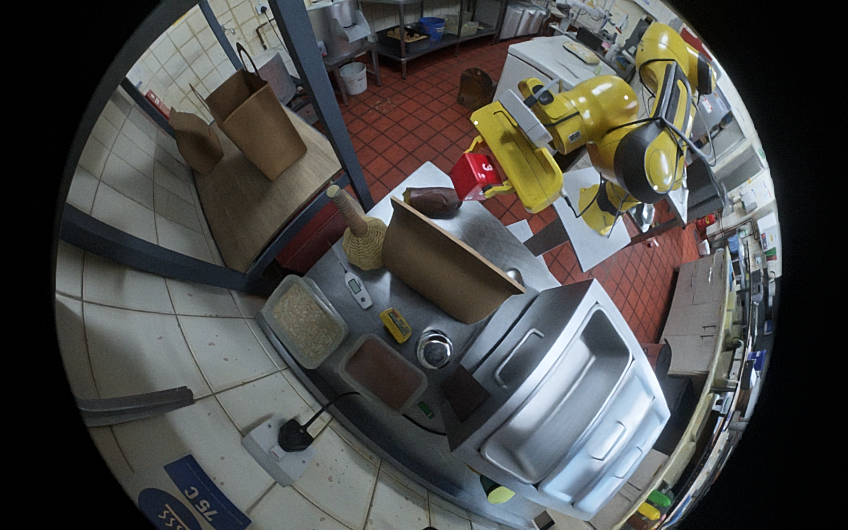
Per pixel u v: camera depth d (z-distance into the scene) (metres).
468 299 0.333
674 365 0.839
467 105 1.650
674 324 1.069
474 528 0.290
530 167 0.278
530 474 0.263
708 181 0.748
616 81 0.157
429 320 0.510
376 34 1.544
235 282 0.428
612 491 0.207
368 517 0.211
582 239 0.621
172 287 0.249
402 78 1.779
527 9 1.441
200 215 0.498
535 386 0.284
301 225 0.528
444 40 1.614
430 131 1.619
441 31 1.470
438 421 0.463
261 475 0.161
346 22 0.932
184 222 0.390
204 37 0.434
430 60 1.857
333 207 0.674
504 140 0.298
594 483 0.223
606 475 0.226
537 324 0.397
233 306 0.415
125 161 0.162
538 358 0.305
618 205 0.480
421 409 0.469
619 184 0.220
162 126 0.371
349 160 0.474
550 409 0.360
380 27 1.480
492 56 1.916
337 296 0.521
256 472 0.159
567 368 0.376
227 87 0.342
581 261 0.606
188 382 0.175
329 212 0.671
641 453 0.204
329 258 0.538
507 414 0.277
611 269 1.402
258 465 0.173
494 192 0.329
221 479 0.106
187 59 0.466
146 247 0.177
